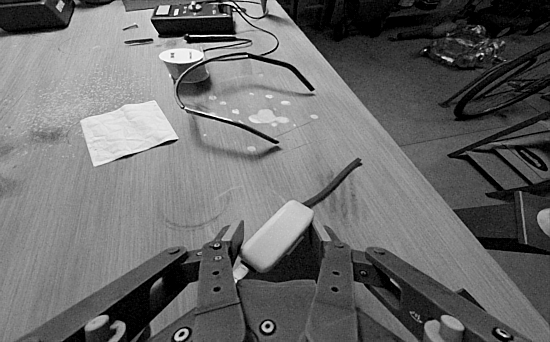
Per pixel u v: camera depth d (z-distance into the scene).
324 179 0.202
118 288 0.066
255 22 0.390
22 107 0.253
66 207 0.183
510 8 1.962
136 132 0.231
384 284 0.088
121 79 0.287
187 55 0.257
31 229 0.172
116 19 0.390
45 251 0.163
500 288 0.152
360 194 0.193
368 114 0.254
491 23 2.037
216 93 0.273
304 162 0.213
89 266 0.157
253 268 0.120
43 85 0.278
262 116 0.249
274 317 0.056
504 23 2.004
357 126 0.242
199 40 0.344
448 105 1.501
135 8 0.416
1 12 0.327
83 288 0.149
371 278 0.089
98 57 0.317
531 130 1.382
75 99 0.263
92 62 0.309
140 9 0.414
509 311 0.145
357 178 0.203
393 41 2.031
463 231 0.175
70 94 0.268
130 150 0.215
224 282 0.064
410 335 0.137
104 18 0.392
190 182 0.198
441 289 0.067
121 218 0.178
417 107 1.496
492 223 0.407
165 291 0.085
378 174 0.206
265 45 0.343
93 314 0.055
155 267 0.079
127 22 0.384
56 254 0.162
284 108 0.258
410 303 0.069
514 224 0.368
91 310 0.057
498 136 0.969
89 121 0.239
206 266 0.073
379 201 0.190
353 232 0.174
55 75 0.290
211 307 0.052
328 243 0.101
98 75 0.292
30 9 0.332
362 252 0.099
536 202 0.360
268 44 0.345
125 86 0.279
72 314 0.055
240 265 0.152
